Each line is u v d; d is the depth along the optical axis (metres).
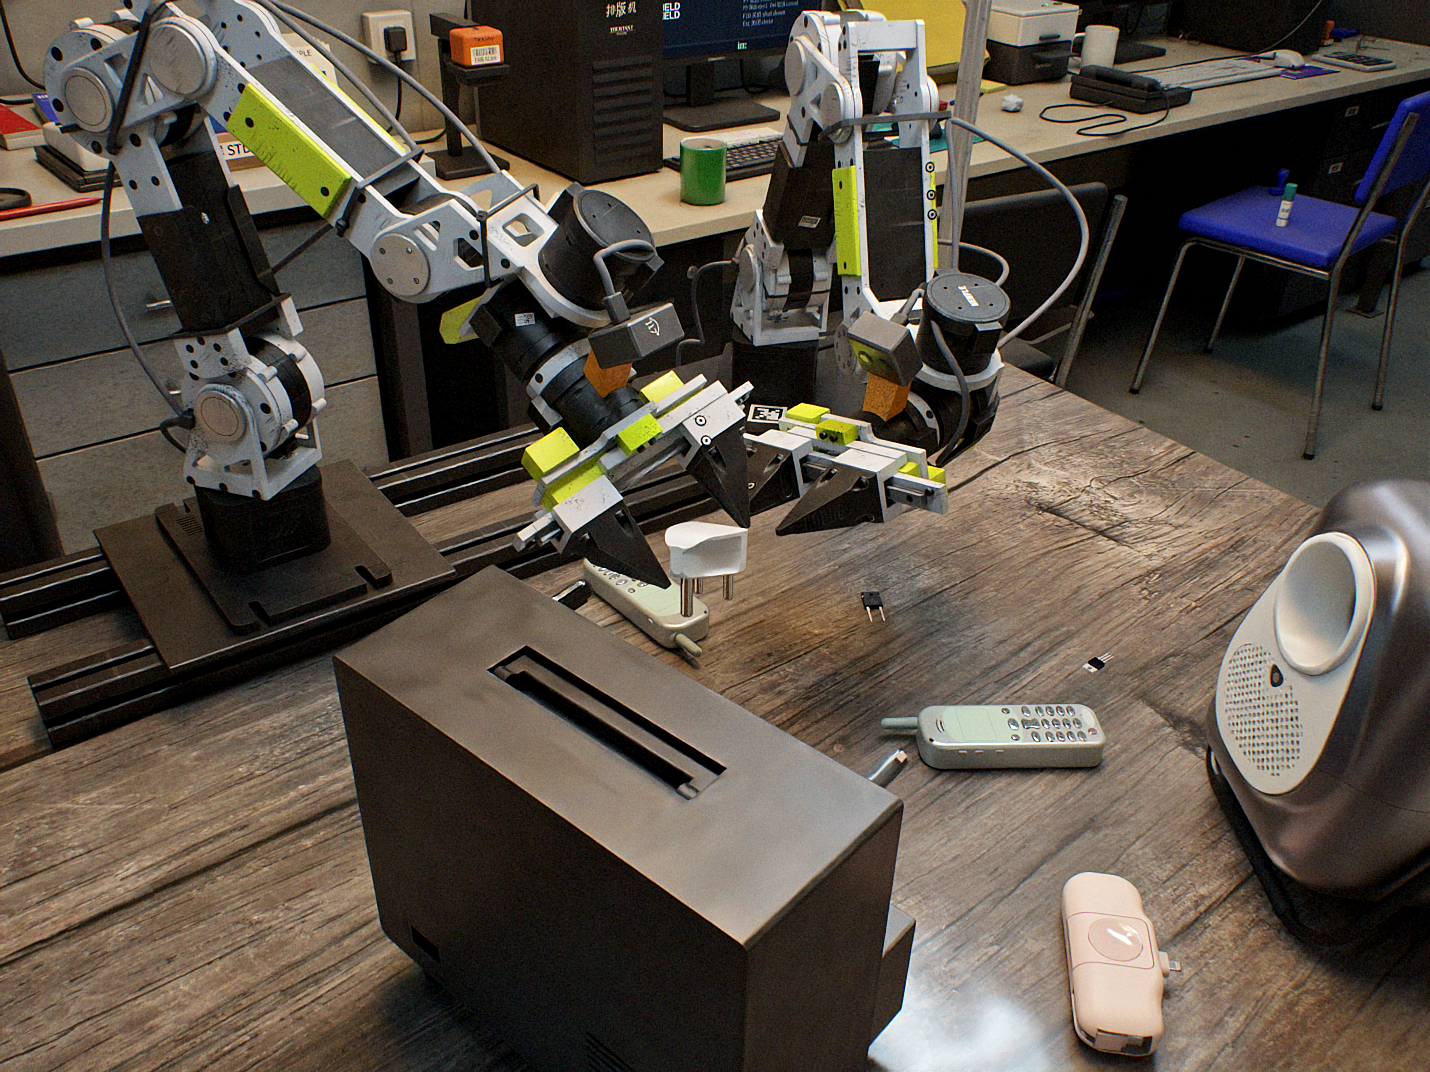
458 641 0.616
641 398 0.854
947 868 0.807
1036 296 2.057
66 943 0.740
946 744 0.875
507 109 2.255
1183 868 0.812
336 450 1.945
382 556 1.019
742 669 0.978
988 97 2.785
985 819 0.845
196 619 0.940
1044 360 2.213
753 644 1.006
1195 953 0.753
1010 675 0.979
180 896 0.772
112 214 1.510
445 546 1.045
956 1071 0.682
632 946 0.522
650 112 2.146
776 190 1.099
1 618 1.012
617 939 0.528
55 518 1.724
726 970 0.479
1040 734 0.886
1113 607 1.062
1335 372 3.369
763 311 1.203
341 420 1.927
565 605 0.682
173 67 0.771
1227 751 0.803
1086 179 3.659
